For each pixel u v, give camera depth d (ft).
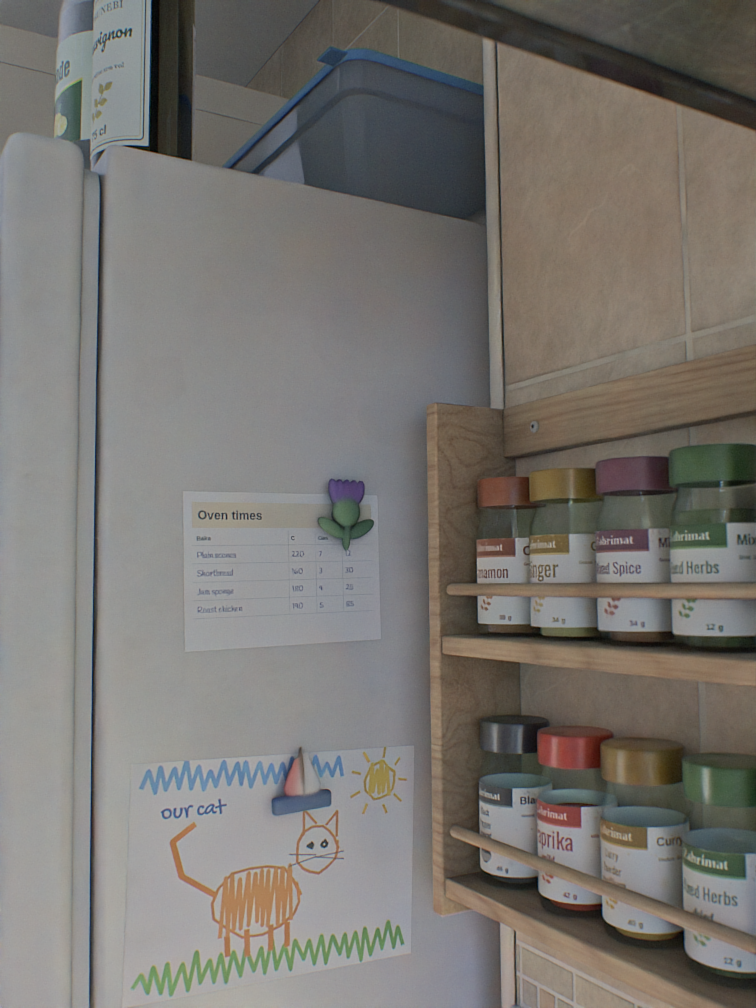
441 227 2.468
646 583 1.566
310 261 2.268
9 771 1.849
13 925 1.828
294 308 2.237
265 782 2.109
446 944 2.309
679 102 1.119
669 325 1.811
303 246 2.261
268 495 2.166
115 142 2.249
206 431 2.104
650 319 1.854
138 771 1.971
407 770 2.292
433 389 2.416
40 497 1.917
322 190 2.303
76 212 2.002
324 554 2.225
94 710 1.972
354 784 2.218
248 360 2.168
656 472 1.672
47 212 1.967
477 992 2.343
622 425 1.855
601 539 1.710
